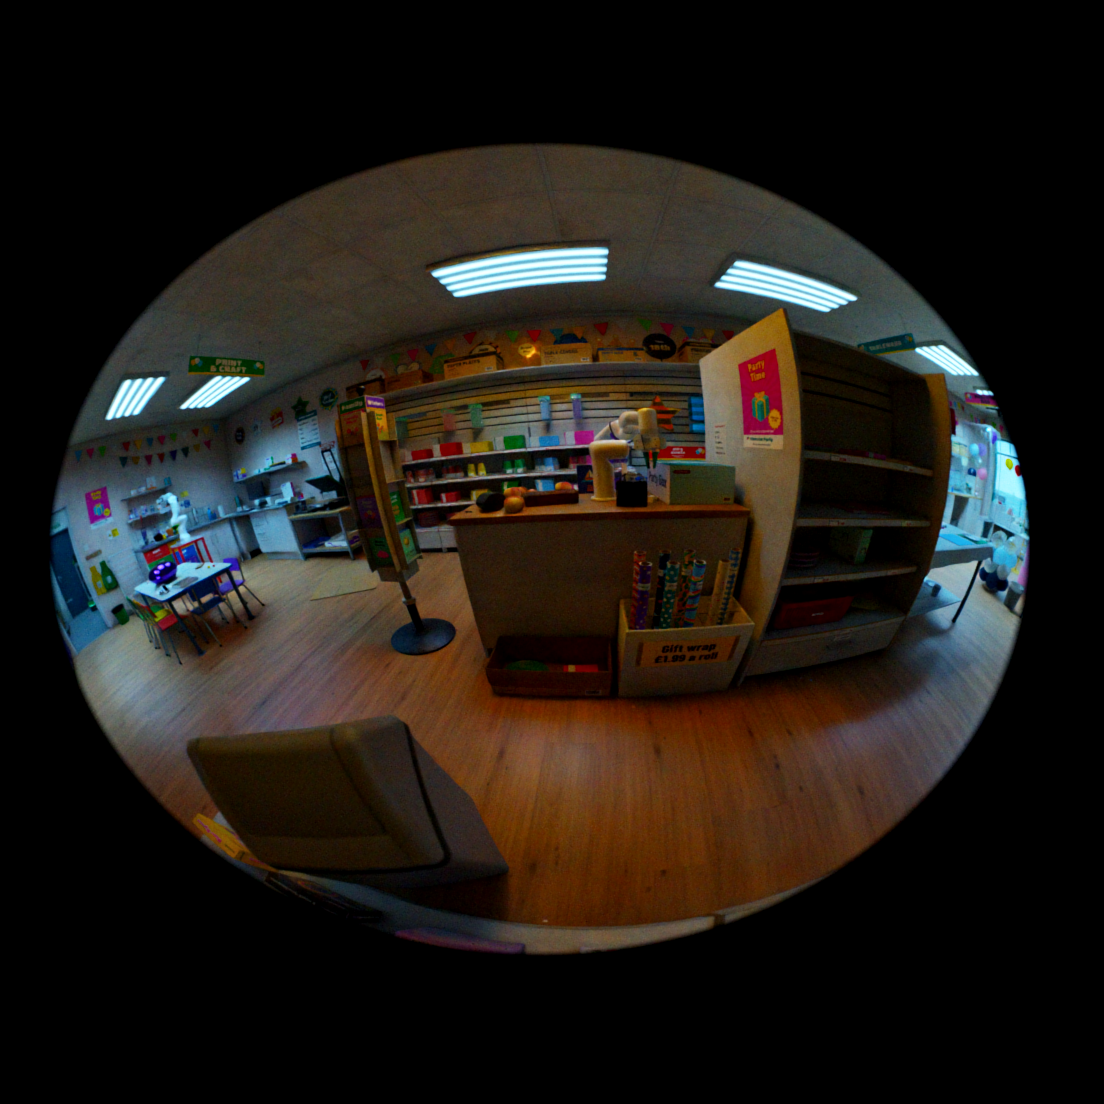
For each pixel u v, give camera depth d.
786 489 0.836
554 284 1.800
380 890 0.295
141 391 0.999
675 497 1.197
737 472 1.189
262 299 0.981
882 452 0.932
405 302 1.806
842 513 0.891
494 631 1.488
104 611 1.303
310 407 3.152
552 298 2.088
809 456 0.801
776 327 0.597
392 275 1.310
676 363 2.278
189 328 0.771
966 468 1.859
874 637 0.955
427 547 3.326
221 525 3.267
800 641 1.011
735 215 0.518
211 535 3.085
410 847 0.221
